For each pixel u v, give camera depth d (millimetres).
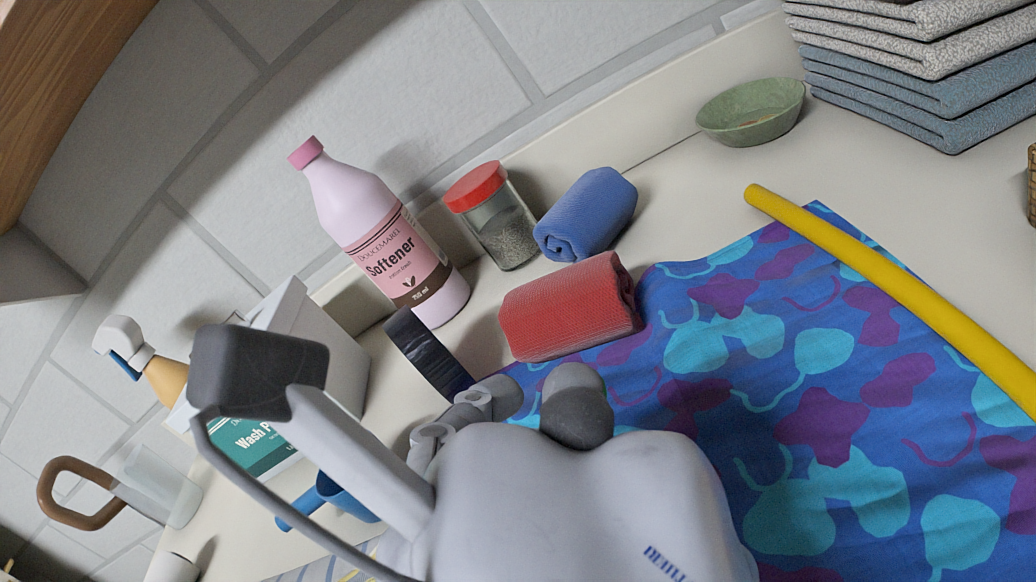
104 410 771
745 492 218
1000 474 140
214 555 528
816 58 313
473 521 97
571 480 103
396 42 411
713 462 238
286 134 475
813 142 327
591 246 382
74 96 385
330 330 522
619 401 304
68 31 273
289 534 452
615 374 319
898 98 247
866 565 164
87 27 293
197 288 609
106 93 420
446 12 390
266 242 567
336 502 358
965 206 206
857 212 262
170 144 472
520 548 92
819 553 180
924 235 219
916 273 213
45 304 615
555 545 92
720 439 243
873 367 205
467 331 473
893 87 245
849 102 308
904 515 163
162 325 649
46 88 320
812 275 260
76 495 959
